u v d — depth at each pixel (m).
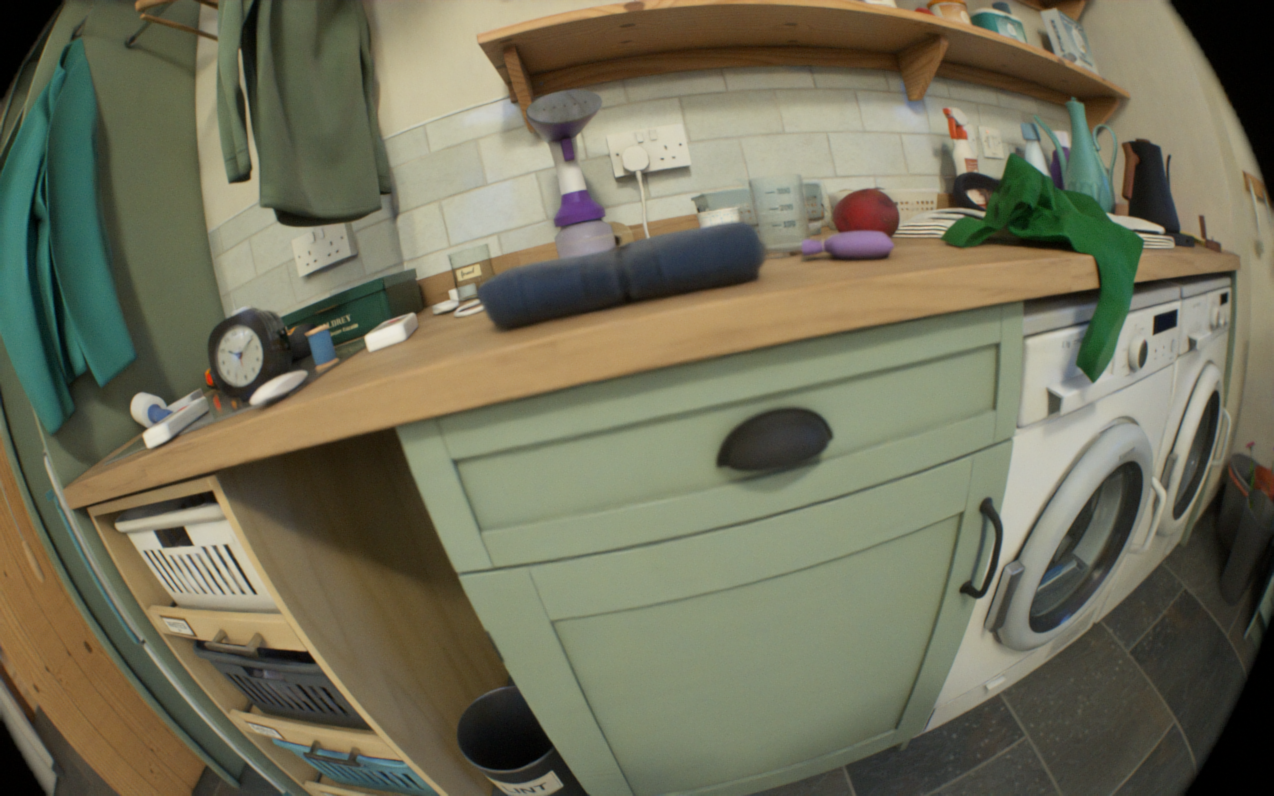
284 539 0.504
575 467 0.401
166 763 0.581
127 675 0.528
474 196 0.883
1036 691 0.625
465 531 0.411
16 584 0.311
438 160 0.851
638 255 0.369
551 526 0.411
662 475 0.406
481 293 0.377
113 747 0.420
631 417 0.379
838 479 0.407
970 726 0.647
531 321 0.391
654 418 0.388
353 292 0.709
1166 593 0.555
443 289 0.930
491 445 0.383
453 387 0.344
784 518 0.418
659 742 0.554
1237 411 0.468
